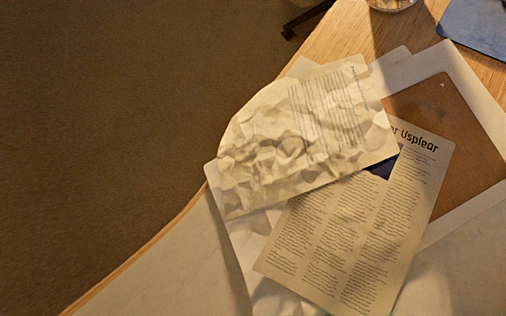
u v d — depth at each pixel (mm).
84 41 1228
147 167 1009
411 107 313
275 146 305
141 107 1106
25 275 924
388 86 339
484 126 319
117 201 971
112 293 261
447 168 294
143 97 1125
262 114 322
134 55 1207
